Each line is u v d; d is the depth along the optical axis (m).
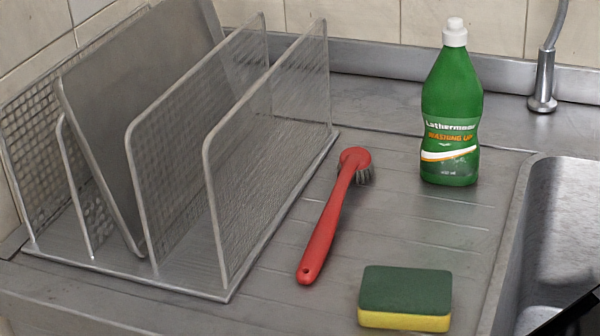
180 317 0.803
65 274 0.877
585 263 1.097
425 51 1.199
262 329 0.782
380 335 0.771
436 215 0.937
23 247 0.911
